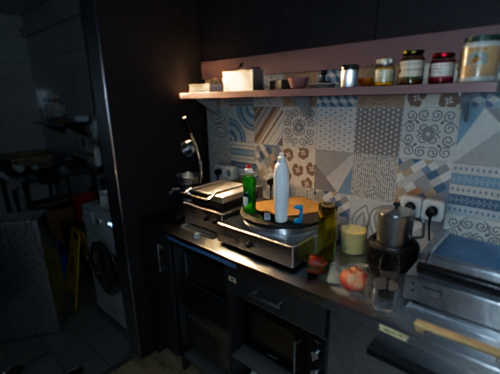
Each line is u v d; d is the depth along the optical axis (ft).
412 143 4.509
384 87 3.959
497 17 3.684
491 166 3.988
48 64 12.174
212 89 6.037
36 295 7.494
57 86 12.060
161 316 6.690
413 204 4.522
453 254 3.492
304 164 5.719
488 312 3.148
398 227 4.162
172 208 6.647
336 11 4.825
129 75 5.752
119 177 5.942
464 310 3.283
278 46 5.587
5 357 7.104
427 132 4.359
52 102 11.531
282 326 4.905
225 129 6.794
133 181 6.157
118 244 6.419
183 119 6.167
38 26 11.653
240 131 6.532
